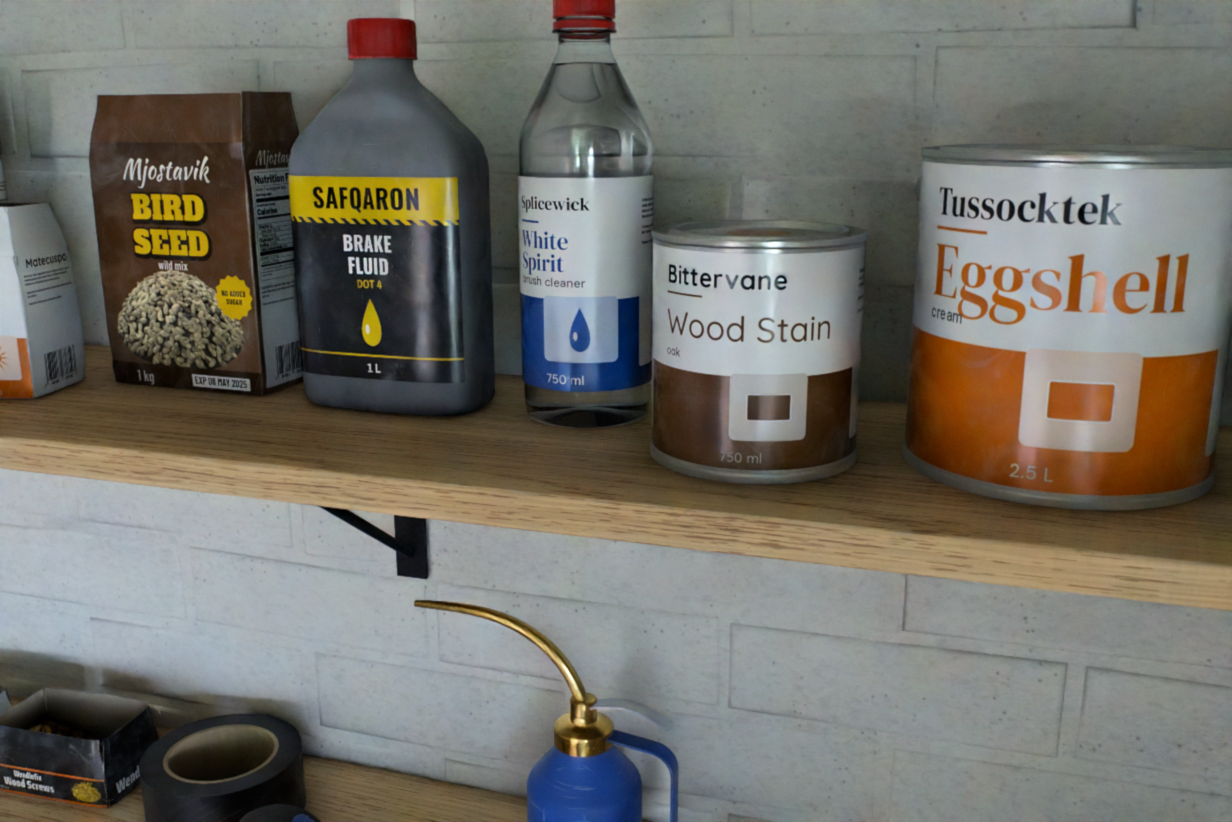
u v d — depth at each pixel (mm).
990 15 646
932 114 669
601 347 638
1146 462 512
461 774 892
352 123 653
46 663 1010
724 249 531
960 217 524
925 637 749
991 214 509
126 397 730
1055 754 740
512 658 851
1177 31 620
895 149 681
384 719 903
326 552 882
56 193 882
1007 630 727
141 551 942
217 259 714
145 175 719
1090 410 506
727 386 546
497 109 751
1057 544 476
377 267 662
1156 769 721
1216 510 515
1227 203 494
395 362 674
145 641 964
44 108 864
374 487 571
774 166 707
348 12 768
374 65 646
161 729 970
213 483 602
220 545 916
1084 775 738
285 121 726
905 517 509
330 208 663
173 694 969
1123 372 500
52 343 738
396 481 566
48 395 736
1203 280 497
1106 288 492
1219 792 713
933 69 664
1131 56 628
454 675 874
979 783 760
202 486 605
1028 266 502
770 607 778
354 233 662
